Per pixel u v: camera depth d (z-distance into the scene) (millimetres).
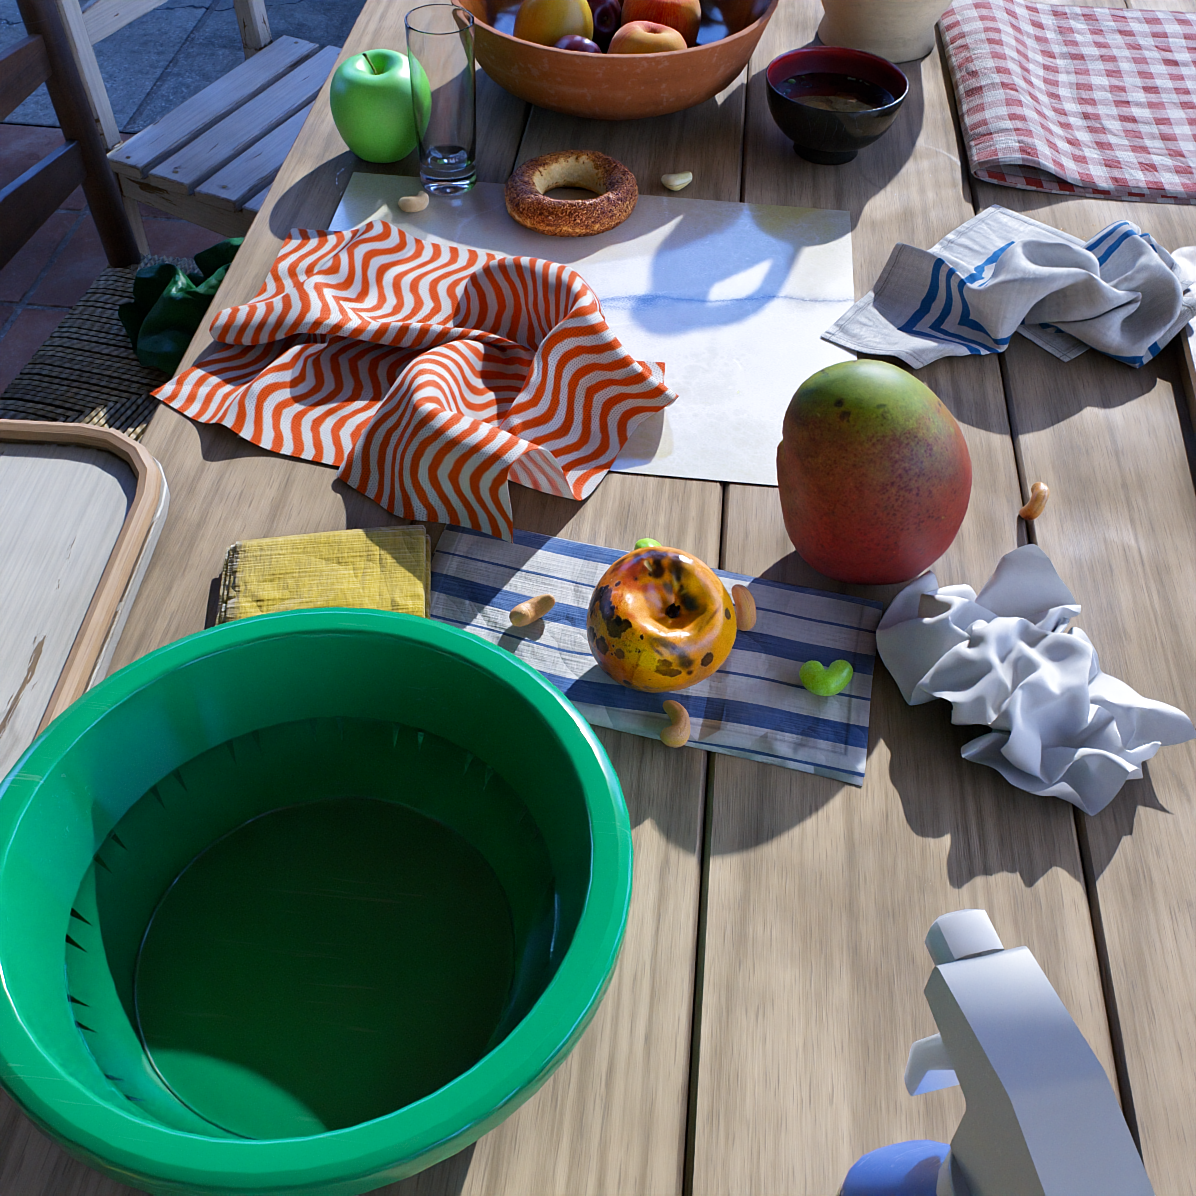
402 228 1026
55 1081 460
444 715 614
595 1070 581
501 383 897
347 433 859
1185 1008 608
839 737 703
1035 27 1279
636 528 810
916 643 721
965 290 925
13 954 503
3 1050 467
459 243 1014
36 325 2173
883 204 1070
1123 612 774
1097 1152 322
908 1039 594
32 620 729
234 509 812
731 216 1050
